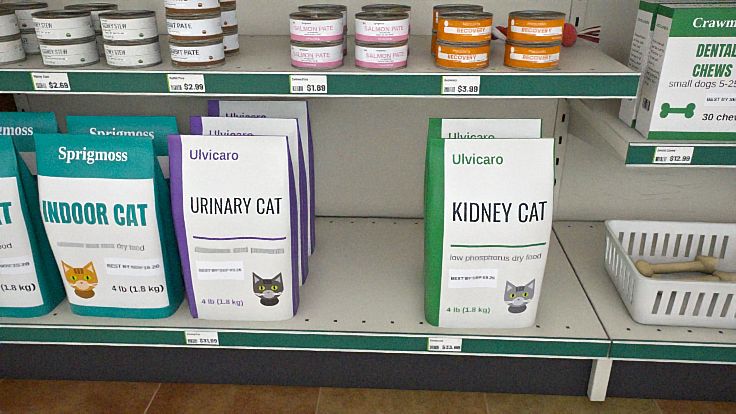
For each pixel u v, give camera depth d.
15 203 0.980
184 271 1.023
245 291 1.022
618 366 1.046
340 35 0.931
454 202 0.939
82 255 1.010
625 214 1.394
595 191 1.373
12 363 1.114
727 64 0.896
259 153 0.959
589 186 1.369
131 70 0.923
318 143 1.359
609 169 1.349
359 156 1.367
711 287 0.982
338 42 0.930
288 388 1.108
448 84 0.907
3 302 1.053
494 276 0.978
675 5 0.905
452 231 0.947
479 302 1.003
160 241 0.999
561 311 1.071
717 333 1.013
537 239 0.954
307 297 1.116
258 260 0.998
